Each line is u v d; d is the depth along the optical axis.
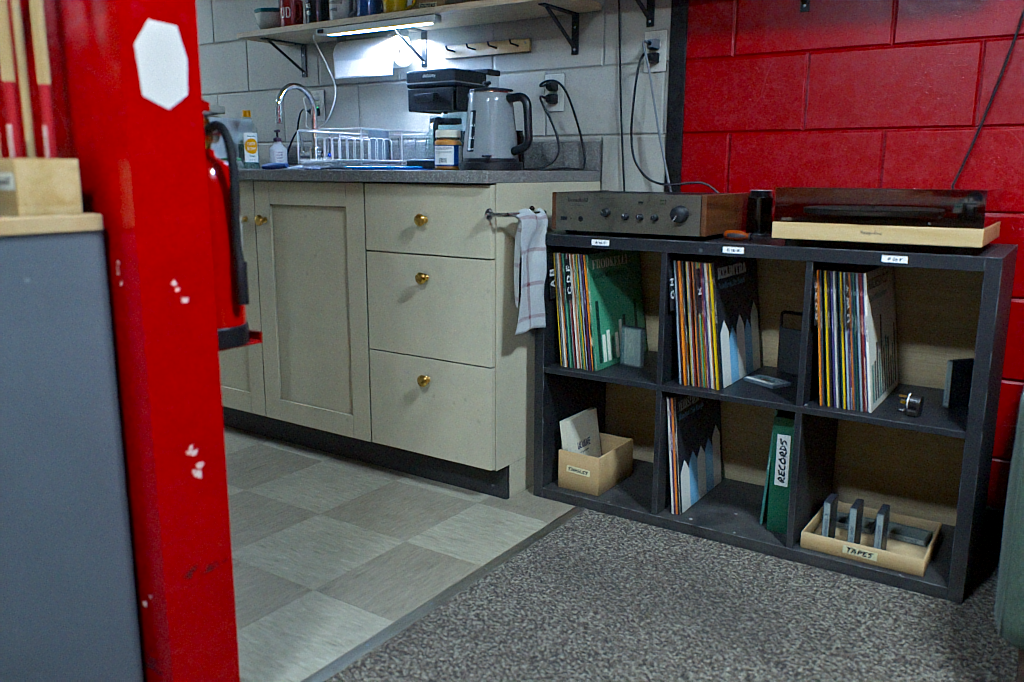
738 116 2.365
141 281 1.174
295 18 2.990
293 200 2.588
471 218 2.222
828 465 2.242
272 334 2.743
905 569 1.902
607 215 2.153
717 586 1.901
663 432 2.192
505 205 2.226
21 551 1.139
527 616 1.771
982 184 2.060
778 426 2.070
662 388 2.147
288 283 2.673
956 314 2.077
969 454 1.770
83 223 1.154
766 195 2.157
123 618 1.278
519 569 1.979
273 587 1.890
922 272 2.104
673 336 2.175
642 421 2.613
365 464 2.679
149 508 1.251
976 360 1.735
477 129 2.313
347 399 2.607
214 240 1.345
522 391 2.399
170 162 1.190
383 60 2.876
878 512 1.946
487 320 2.246
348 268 2.503
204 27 3.558
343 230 2.501
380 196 2.387
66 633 1.205
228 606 1.364
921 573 1.884
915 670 1.584
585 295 2.271
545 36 2.664
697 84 2.416
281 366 2.756
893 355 2.111
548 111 2.696
